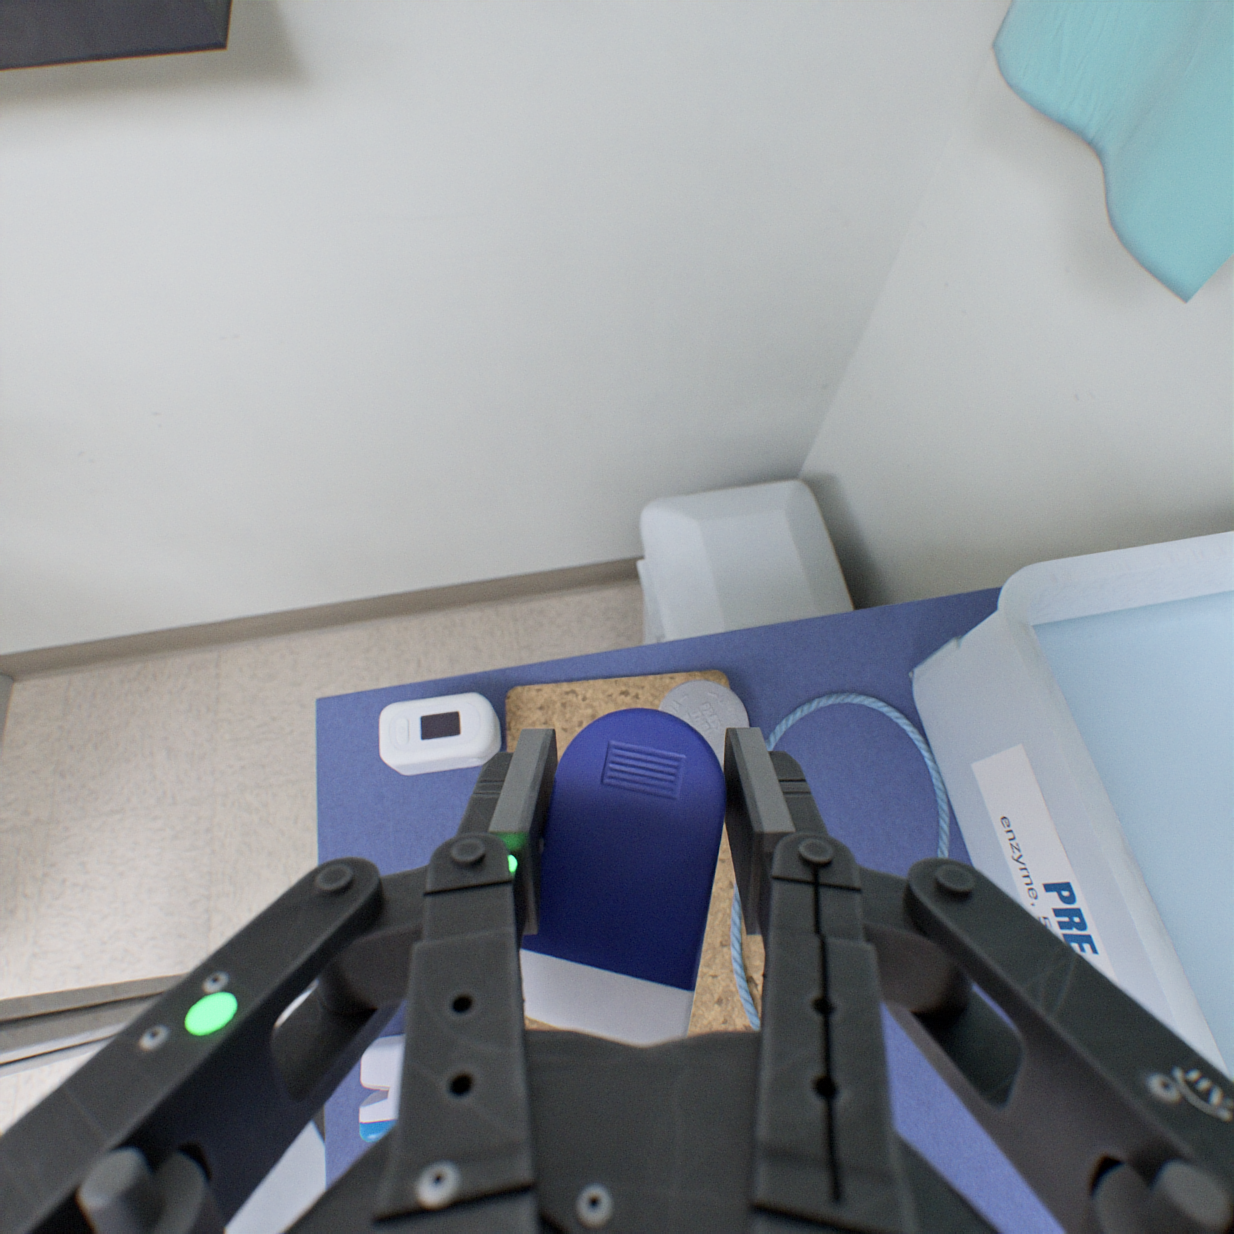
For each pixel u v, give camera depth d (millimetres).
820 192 678
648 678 384
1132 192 385
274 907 89
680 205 665
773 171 649
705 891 114
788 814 109
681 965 112
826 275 778
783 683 389
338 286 676
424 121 552
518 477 1028
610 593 1412
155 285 636
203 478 895
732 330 832
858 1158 54
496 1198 50
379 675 1326
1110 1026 70
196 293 652
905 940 90
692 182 645
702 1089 66
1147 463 498
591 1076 68
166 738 1263
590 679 386
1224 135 328
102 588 1084
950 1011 92
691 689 361
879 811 361
